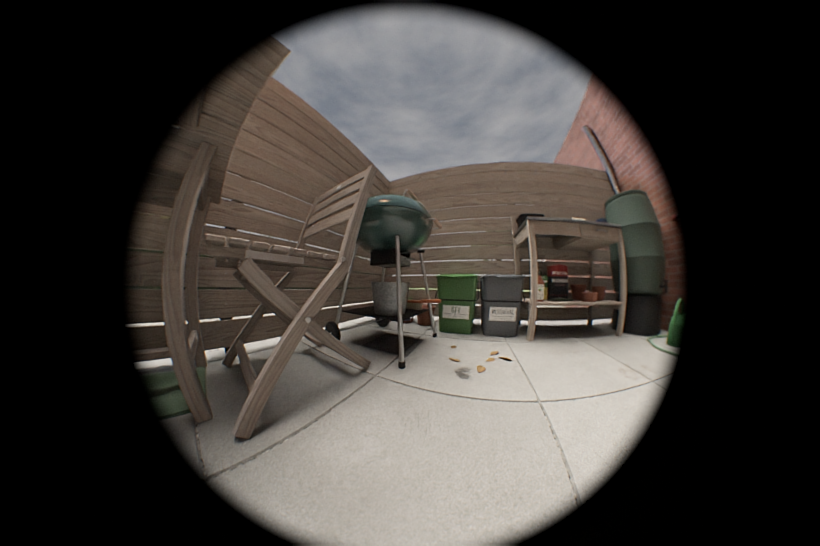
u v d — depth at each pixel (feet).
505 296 3.045
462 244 4.729
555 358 1.649
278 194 2.088
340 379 1.581
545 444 0.482
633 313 1.242
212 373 0.831
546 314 3.528
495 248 4.278
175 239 0.321
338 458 0.579
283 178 2.094
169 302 0.299
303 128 2.104
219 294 1.319
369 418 1.023
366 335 3.366
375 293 2.541
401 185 5.723
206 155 0.346
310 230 2.140
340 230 3.743
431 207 5.179
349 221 1.561
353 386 1.479
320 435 0.738
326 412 1.016
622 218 1.374
